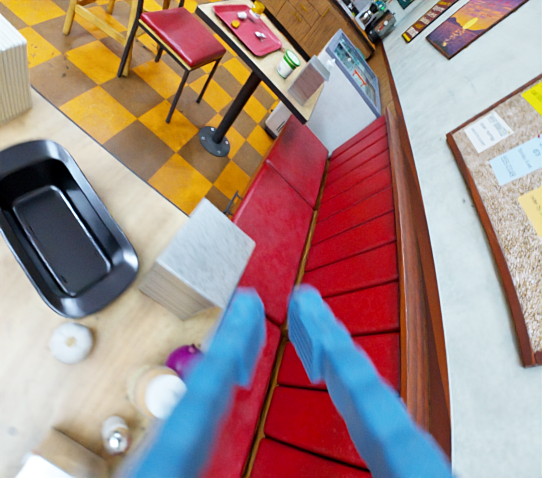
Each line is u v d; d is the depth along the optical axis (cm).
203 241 35.7
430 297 68.9
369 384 8.5
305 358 11.8
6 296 29.3
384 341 62.8
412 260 75.8
